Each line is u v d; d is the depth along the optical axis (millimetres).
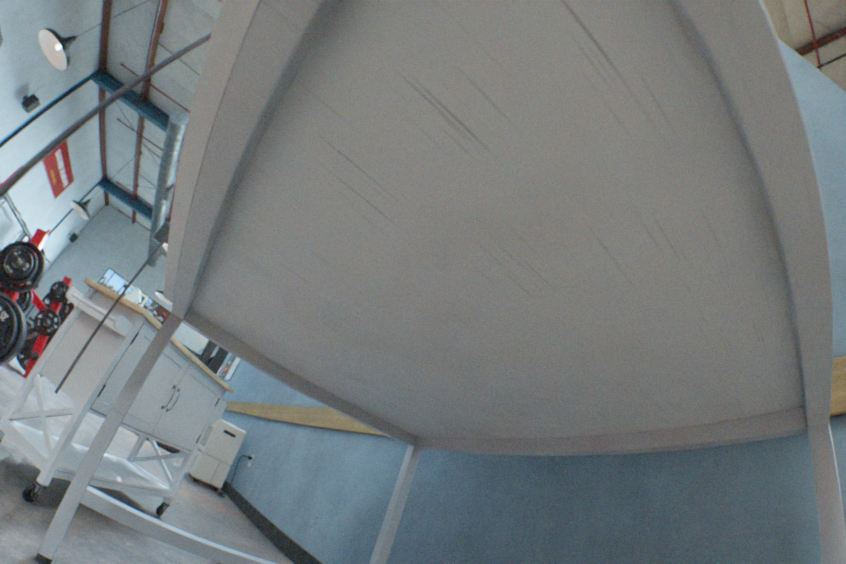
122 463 1259
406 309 520
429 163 311
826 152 828
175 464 2843
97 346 972
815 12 2980
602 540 773
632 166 252
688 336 383
